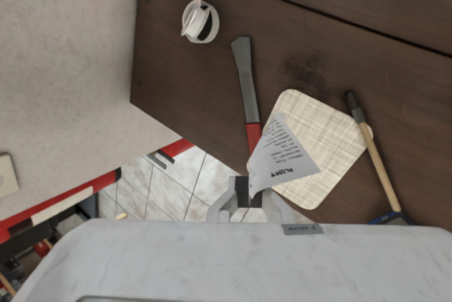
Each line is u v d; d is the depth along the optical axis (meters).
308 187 0.327
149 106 0.441
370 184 0.283
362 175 0.285
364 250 0.093
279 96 0.301
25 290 0.087
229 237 0.103
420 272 0.085
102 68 0.400
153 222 0.115
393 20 0.219
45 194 0.439
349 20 0.236
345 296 0.080
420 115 0.234
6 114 0.316
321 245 0.096
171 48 0.365
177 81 0.383
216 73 0.339
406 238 0.096
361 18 0.230
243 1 0.282
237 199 0.146
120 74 0.439
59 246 0.104
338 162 0.292
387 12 0.219
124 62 0.432
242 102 0.335
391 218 0.276
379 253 0.092
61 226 3.433
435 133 0.233
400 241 0.095
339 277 0.085
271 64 0.293
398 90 0.236
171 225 0.112
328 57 0.257
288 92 0.293
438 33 0.207
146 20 0.370
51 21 0.303
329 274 0.086
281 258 0.093
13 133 0.335
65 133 0.406
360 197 0.296
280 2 0.262
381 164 0.261
